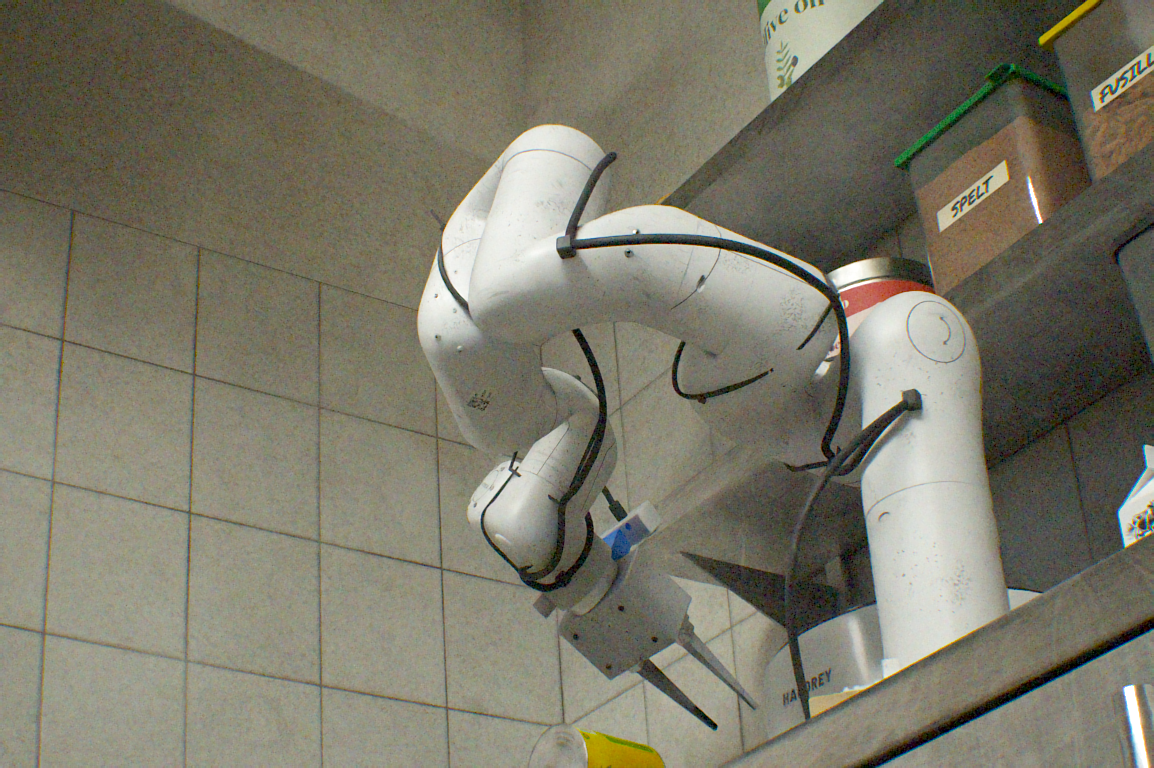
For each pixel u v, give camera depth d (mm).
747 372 1379
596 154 1431
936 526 1294
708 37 2748
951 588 1273
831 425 1397
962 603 1267
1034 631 1021
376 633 2576
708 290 1344
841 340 1364
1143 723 878
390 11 3105
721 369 1393
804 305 1354
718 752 2376
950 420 1333
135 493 2446
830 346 1374
